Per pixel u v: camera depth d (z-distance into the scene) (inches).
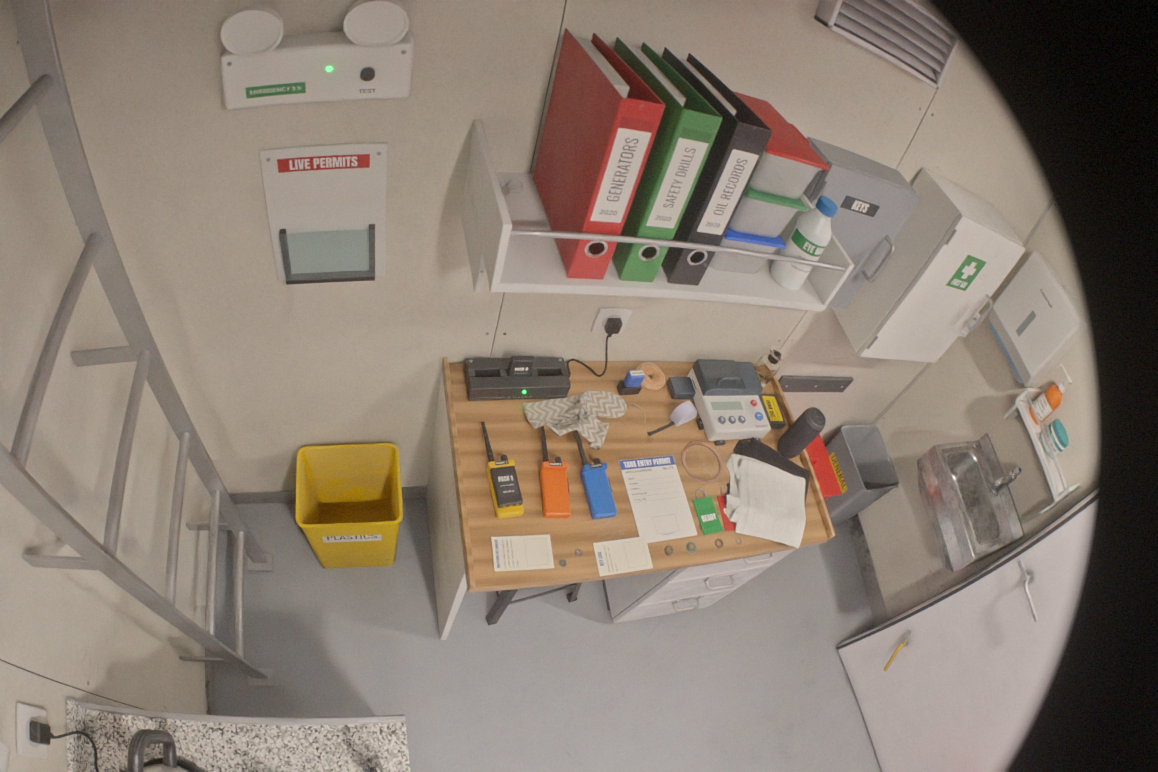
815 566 83.31
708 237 31.44
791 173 39.10
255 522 80.00
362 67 28.51
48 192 31.03
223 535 78.43
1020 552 40.37
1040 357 40.54
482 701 70.15
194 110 31.49
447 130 36.15
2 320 27.33
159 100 30.08
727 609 78.80
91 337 40.90
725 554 50.13
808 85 31.66
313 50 27.01
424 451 73.55
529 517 50.63
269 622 72.86
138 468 51.22
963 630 49.58
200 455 51.19
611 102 24.47
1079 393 36.55
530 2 27.82
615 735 68.53
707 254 32.69
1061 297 35.35
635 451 55.10
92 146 31.54
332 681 69.75
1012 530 48.77
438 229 43.97
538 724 68.96
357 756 34.18
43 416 33.15
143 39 25.77
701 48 30.24
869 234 39.93
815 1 25.04
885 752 62.88
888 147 35.49
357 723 34.59
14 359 29.10
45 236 31.68
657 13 28.15
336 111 33.78
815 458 71.43
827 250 34.82
